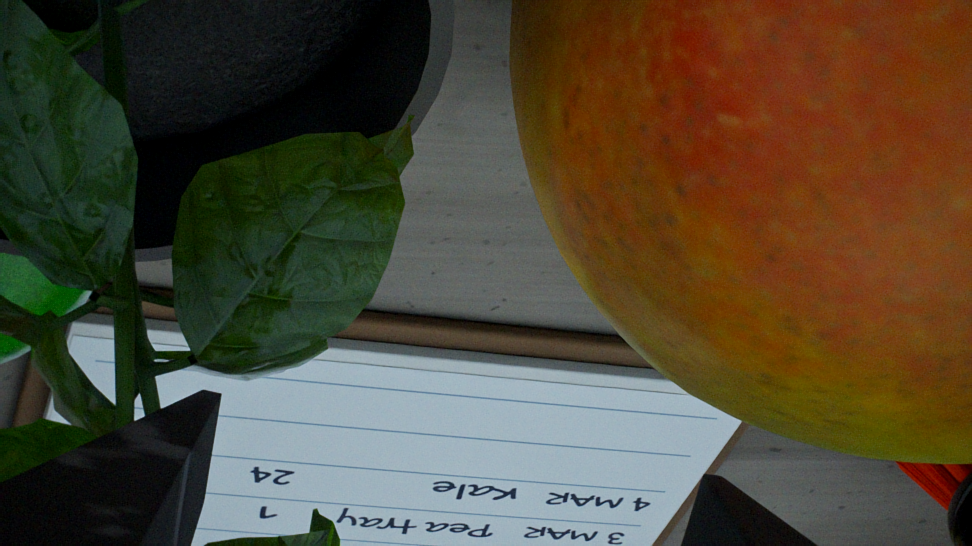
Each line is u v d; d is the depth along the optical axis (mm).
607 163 294
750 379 308
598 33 293
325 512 513
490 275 459
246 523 513
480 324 471
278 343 241
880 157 268
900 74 263
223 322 239
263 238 240
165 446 152
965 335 286
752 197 277
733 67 273
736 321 295
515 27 318
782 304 286
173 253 241
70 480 142
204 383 465
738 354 302
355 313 245
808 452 533
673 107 280
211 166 244
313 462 495
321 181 242
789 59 268
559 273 462
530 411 489
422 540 529
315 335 243
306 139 245
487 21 397
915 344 287
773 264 282
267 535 519
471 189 436
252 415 477
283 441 487
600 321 477
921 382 295
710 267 289
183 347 454
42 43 222
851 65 265
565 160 303
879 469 544
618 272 306
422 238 446
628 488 521
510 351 475
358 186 244
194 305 240
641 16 286
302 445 489
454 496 514
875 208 272
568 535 535
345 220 242
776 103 270
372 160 249
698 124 278
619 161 292
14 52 222
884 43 263
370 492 508
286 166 243
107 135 228
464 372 474
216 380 465
